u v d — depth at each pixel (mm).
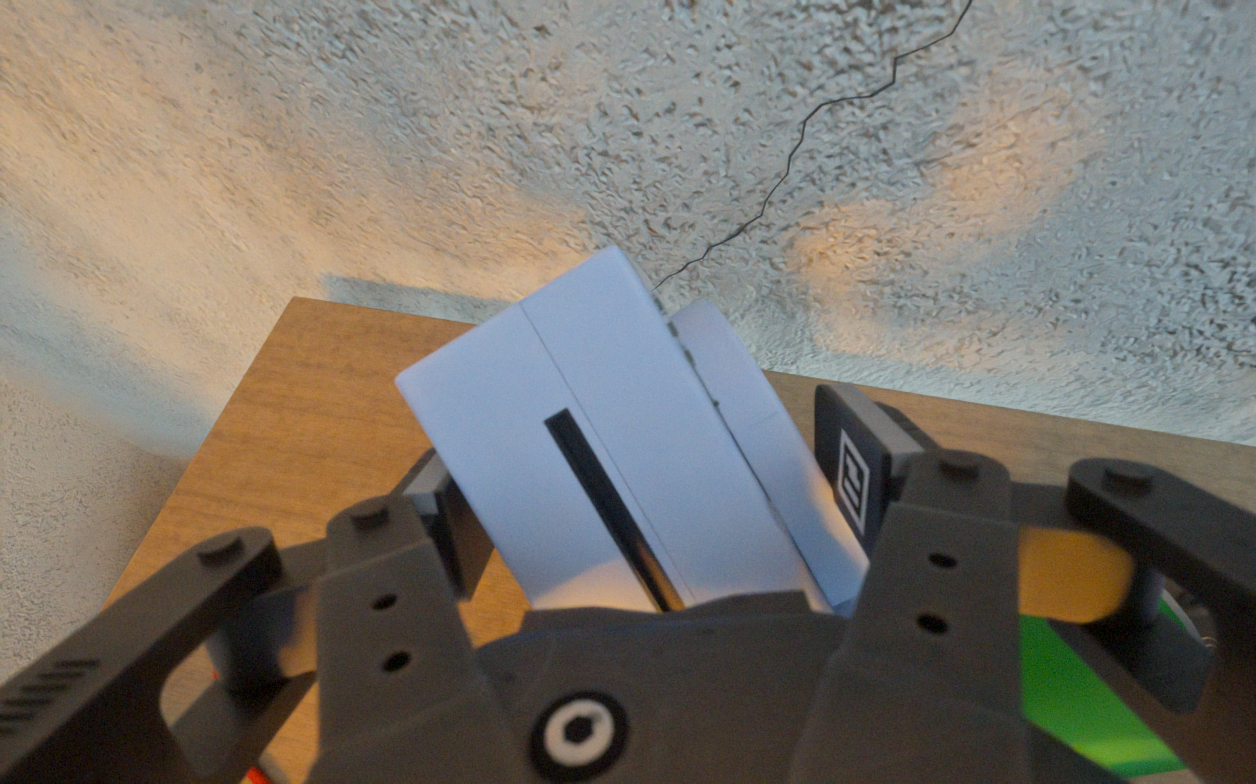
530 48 197
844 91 191
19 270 406
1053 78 176
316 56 214
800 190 229
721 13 176
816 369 339
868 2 167
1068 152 196
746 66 189
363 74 217
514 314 88
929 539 56
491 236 286
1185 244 220
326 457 264
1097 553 70
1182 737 60
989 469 76
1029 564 74
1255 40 158
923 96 188
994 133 194
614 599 91
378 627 51
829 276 269
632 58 194
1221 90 171
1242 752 54
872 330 298
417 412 91
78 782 52
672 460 89
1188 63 166
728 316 309
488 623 230
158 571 73
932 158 207
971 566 51
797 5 171
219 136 258
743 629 55
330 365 289
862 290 273
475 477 91
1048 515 74
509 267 305
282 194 286
